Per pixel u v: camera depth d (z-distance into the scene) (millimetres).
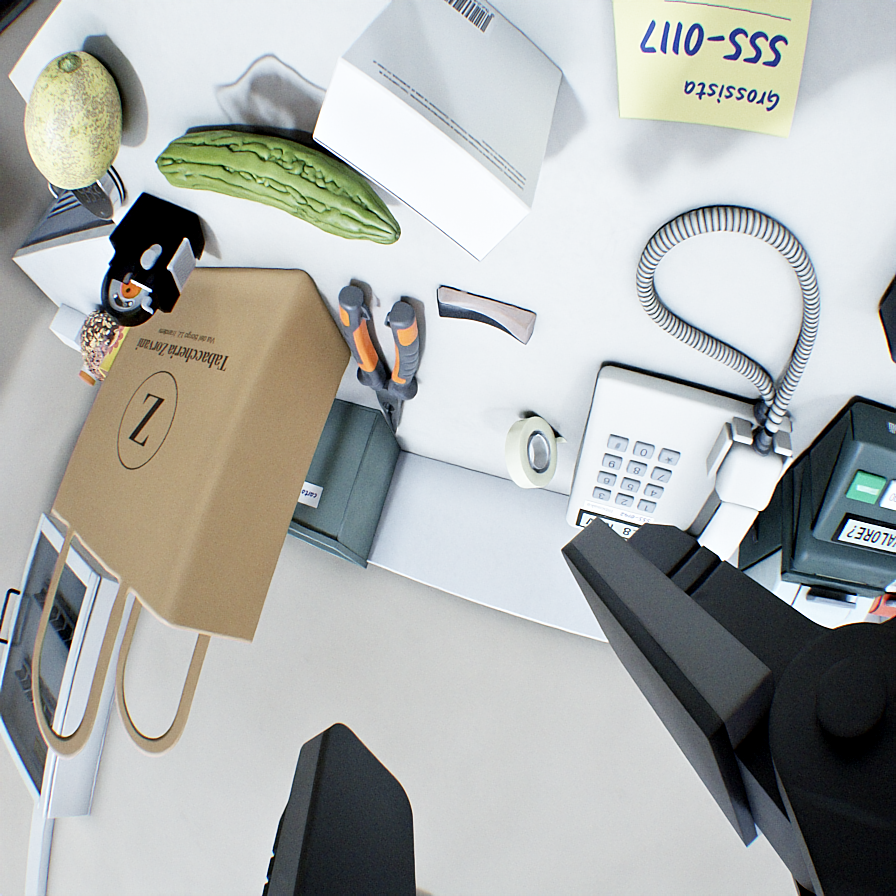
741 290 195
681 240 180
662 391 271
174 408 305
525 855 387
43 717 222
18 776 521
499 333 313
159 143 244
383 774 62
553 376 333
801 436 262
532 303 274
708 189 161
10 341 631
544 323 286
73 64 154
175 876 425
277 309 315
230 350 312
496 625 504
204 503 263
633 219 194
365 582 561
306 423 364
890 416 187
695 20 105
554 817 399
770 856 302
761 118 120
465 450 523
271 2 151
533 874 375
